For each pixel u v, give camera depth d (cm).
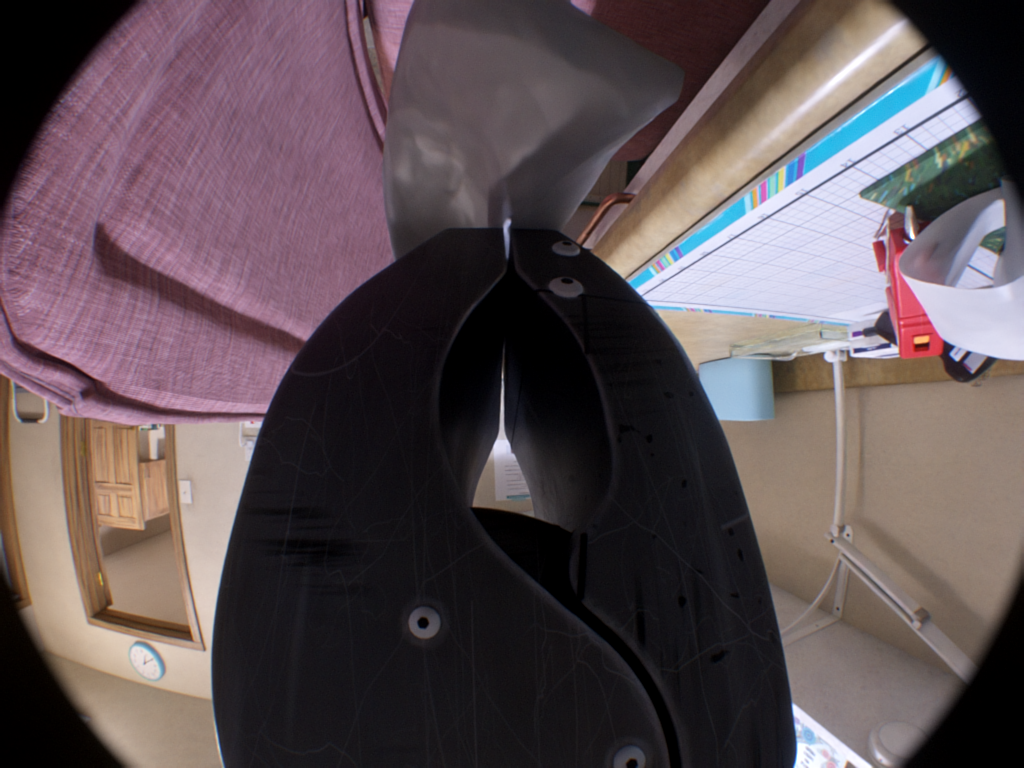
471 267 6.6
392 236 10.3
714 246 18.8
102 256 7.7
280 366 23.5
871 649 41.3
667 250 20.2
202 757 92.0
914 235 11.3
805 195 12.6
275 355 22.5
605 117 5.6
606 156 6.6
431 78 6.8
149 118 7.4
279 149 17.0
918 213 11.2
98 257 7.4
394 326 5.2
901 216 12.3
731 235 17.3
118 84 5.4
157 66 6.3
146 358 10.7
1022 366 24.5
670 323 41.5
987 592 26.6
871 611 46.2
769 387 67.5
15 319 5.2
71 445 127.3
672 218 17.4
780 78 8.4
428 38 6.4
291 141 18.2
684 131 19.8
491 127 6.7
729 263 21.1
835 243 16.5
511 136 6.5
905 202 10.7
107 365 8.8
